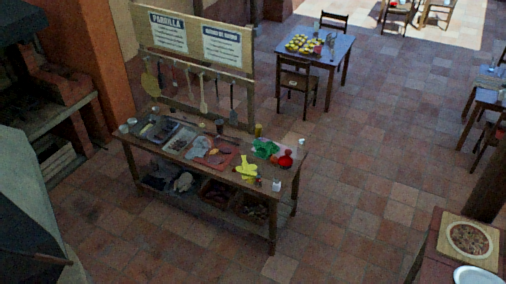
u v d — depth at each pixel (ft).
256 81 18.919
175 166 13.373
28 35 11.027
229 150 10.816
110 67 13.816
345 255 11.697
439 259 8.052
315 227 12.477
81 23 12.380
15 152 5.784
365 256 11.668
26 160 5.896
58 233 5.521
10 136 6.032
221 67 19.928
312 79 16.277
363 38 22.228
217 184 12.336
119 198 13.424
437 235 8.493
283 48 16.308
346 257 11.646
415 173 14.232
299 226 12.500
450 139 15.627
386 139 15.658
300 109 17.197
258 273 11.281
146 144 11.186
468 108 16.346
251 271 11.322
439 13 24.731
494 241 8.274
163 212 12.957
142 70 15.420
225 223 12.606
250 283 11.041
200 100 17.755
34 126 12.355
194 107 12.039
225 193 12.169
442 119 16.615
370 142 15.523
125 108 15.193
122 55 14.183
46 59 14.570
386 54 20.846
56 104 13.241
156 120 11.973
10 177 5.146
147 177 12.867
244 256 11.695
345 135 15.857
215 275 11.232
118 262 11.569
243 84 10.309
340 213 12.879
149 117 11.991
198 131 11.486
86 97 13.731
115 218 12.785
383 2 22.895
